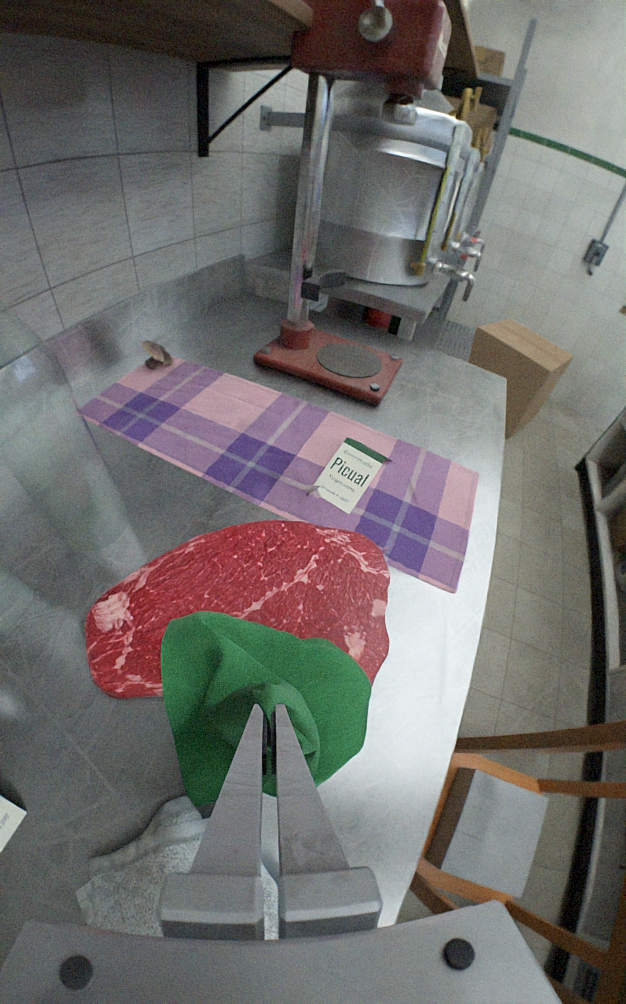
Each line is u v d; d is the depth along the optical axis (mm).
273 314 664
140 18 171
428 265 680
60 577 276
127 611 252
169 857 138
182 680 226
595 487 1645
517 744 537
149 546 311
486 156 1117
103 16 155
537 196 1568
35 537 296
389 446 441
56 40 176
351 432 449
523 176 1524
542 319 2078
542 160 1412
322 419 459
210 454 395
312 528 328
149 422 418
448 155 482
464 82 983
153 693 219
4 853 134
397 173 499
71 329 397
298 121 486
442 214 581
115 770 191
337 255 651
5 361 337
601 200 1404
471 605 312
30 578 269
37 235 298
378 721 239
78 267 370
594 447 1730
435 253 671
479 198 1260
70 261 355
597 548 1456
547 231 1682
